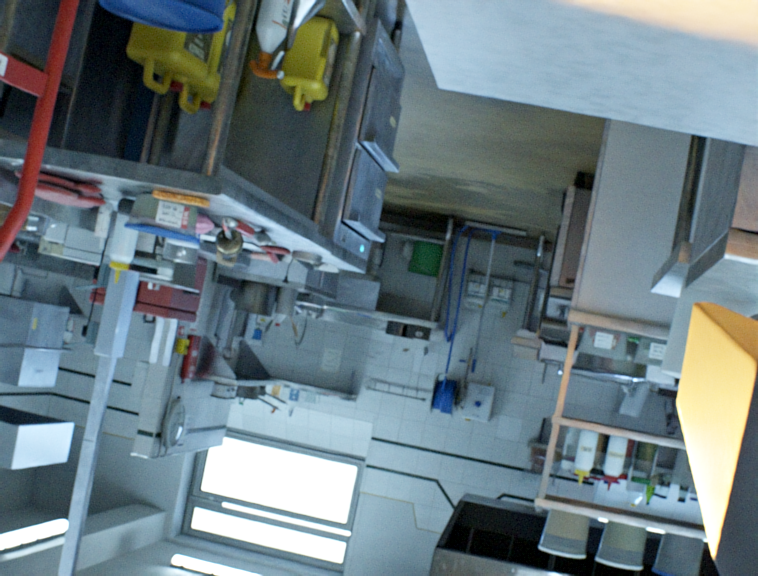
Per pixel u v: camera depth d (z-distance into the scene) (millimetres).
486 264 10577
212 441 8635
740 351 84
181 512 11055
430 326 9889
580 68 1011
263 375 8834
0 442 8410
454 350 10564
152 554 10128
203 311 7867
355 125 3744
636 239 4370
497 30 948
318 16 3599
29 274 9790
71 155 2607
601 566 7151
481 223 10047
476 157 6930
